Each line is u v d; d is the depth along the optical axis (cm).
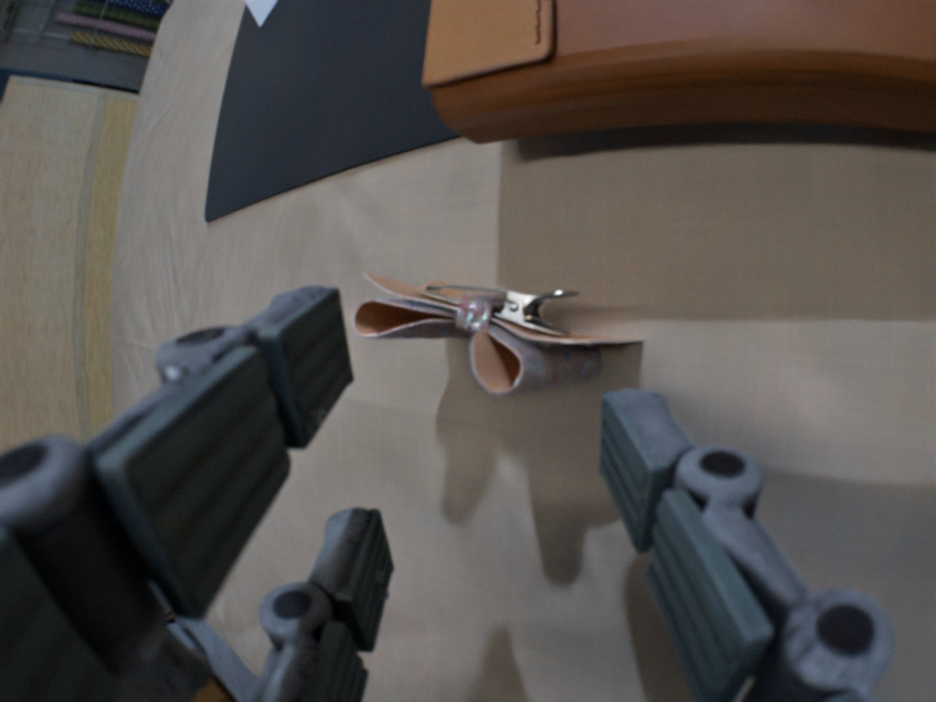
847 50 6.3
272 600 7.9
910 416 8.5
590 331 14.2
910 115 6.6
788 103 8.3
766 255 11.0
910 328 8.5
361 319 13.8
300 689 6.1
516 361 12.7
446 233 17.6
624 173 13.4
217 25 35.4
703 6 7.9
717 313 11.9
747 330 11.4
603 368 14.0
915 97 6.0
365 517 10.5
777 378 10.9
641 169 13.0
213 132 32.4
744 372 11.5
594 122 11.7
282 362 6.6
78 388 88.1
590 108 10.8
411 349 18.7
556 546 15.0
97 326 94.8
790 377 10.7
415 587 19.1
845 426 9.7
